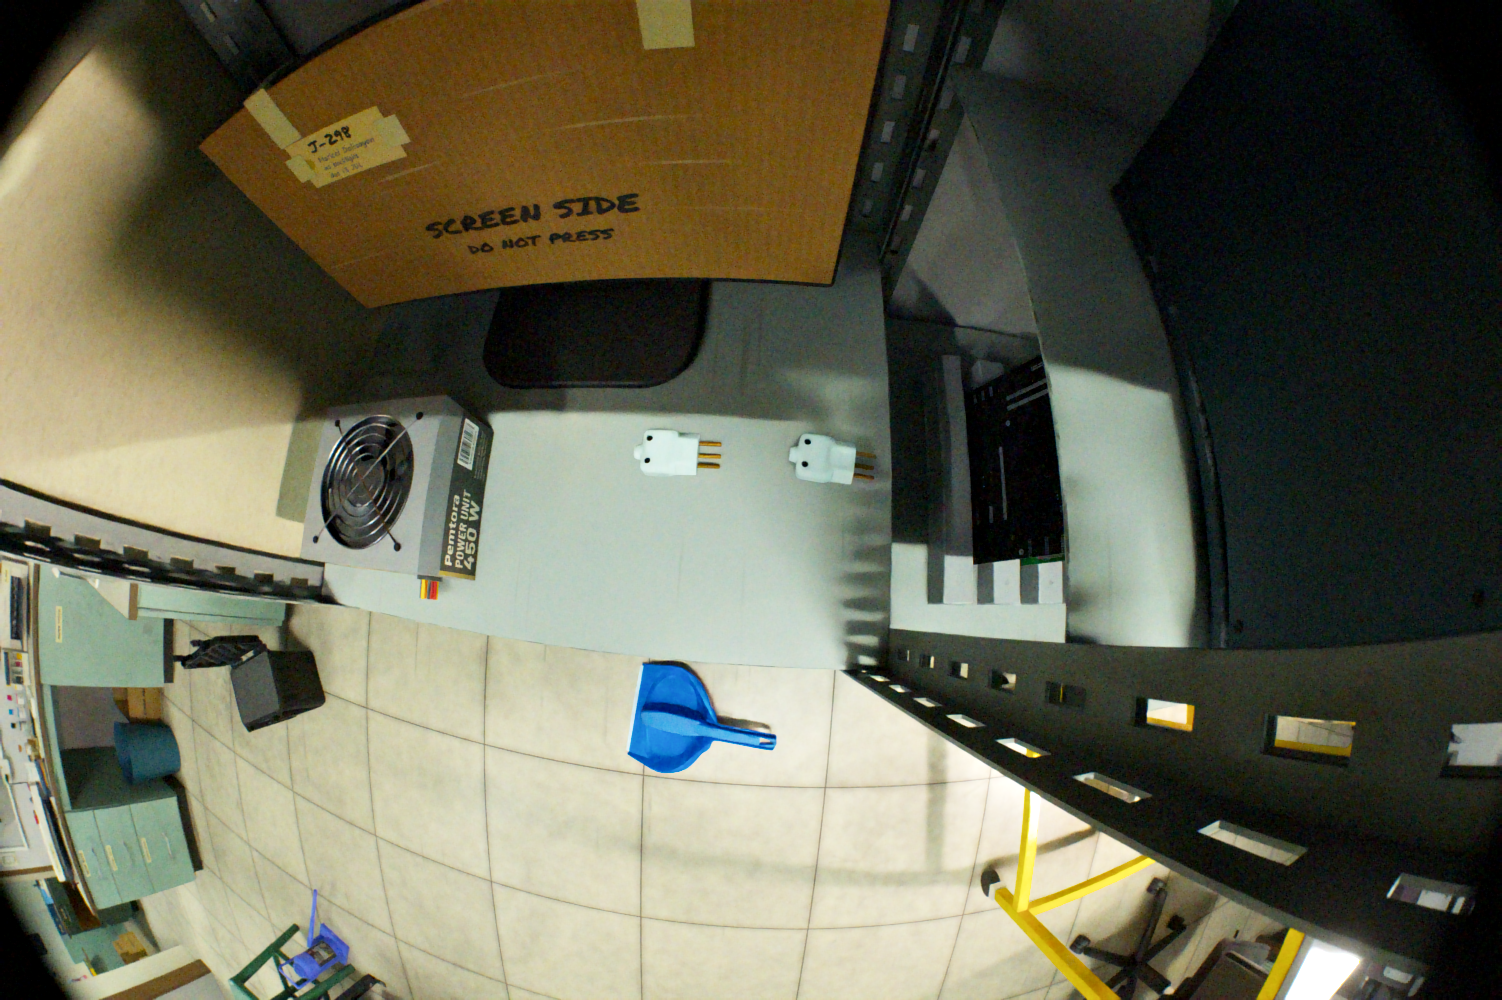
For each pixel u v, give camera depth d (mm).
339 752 942
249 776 900
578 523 394
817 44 151
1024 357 596
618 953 838
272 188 179
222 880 764
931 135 328
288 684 845
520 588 383
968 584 485
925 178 370
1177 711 921
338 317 384
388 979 757
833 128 201
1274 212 85
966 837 892
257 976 634
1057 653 149
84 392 99
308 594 365
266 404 305
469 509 376
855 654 368
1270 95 57
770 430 408
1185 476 169
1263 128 71
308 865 844
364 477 315
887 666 372
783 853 903
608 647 372
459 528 360
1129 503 167
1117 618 157
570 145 214
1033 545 428
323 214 223
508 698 985
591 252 312
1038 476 431
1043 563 487
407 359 436
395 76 139
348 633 1016
